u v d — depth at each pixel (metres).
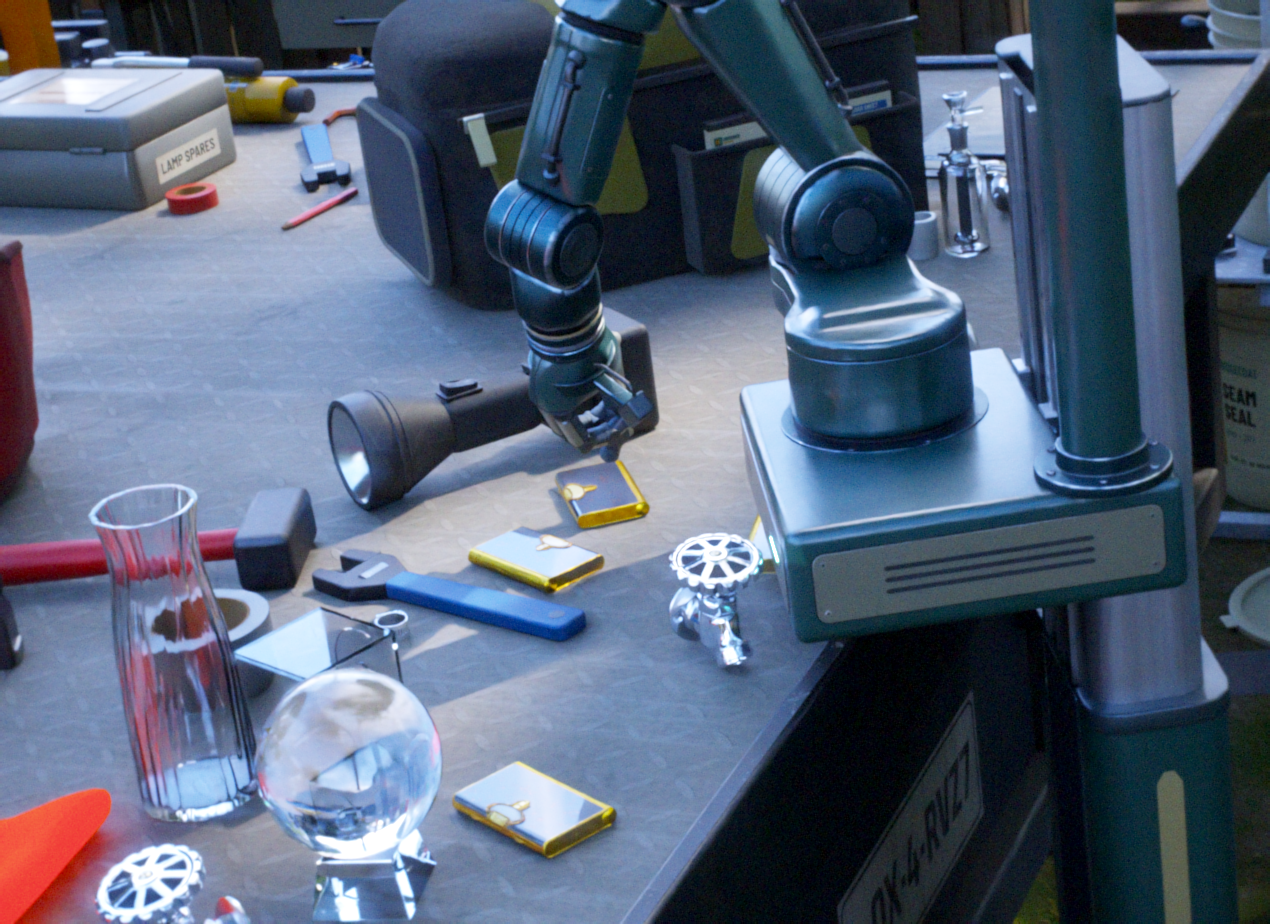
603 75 1.856
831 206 1.905
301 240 2.878
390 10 5.376
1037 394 1.885
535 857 1.621
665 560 1.994
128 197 3.065
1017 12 6.036
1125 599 1.831
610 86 1.860
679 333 2.449
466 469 2.212
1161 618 1.838
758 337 2.411
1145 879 1.899
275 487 2.231
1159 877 1.899
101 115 3.044
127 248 2.937
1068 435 1.713
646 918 1.518
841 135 1.916
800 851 1.729
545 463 2.201
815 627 1.729
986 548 1.715
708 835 1.595
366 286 2.700
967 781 2.363
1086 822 1.932
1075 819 1.980
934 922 2.295
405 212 2.583
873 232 1.919
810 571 1.714
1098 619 1.842
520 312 1.948
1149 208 1.729
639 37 1.866
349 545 2.098
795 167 1.931
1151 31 6.470
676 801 1.661
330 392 2.426
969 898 2.342
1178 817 1.882
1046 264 1.790
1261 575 4.022
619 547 2.027
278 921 1.592
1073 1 1.594
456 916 1.571
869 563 1.713
